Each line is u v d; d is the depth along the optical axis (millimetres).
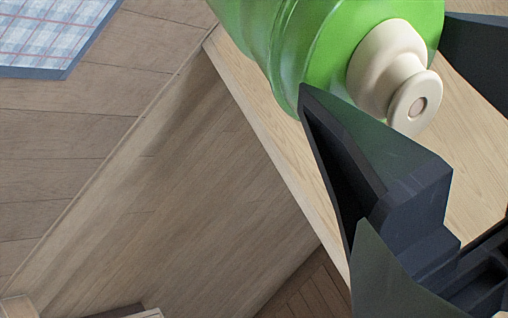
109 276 3920
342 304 6102
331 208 2816
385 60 358
